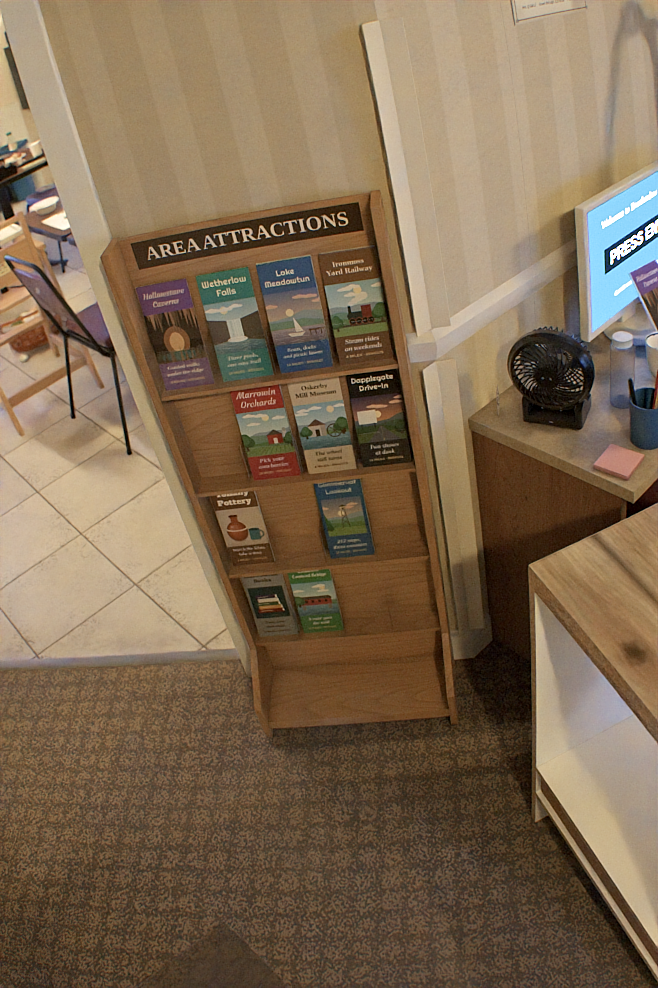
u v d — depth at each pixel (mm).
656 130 1878
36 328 4174
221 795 2022
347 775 2003
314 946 1665
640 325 1908
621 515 1580
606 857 1441
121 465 3230
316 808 1946
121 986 1640
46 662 2484
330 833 1885
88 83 1292
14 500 3199
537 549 1856
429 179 1388
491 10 1356
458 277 1584
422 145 1348
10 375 4066
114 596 2665
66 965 1694
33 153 4678
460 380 1712
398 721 2098
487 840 1790
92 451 3351
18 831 2020
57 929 1776
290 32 1230
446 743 2018
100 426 3491
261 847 1887
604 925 1558
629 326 1914
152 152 1379
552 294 1822
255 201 1435
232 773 2068
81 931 1767
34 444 3492
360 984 1574
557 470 1653
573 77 1584
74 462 3317
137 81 1291
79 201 1426
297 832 1903
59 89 1284
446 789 1918
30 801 2092
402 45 1232
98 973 1672
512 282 1692
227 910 1769
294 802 1970
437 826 1845
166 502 2991
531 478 1733
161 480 3100
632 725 1654
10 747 2249
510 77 1460
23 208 6521
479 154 1488
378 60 1241
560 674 1462
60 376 3633
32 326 3879
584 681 1510
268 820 1943
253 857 1869
